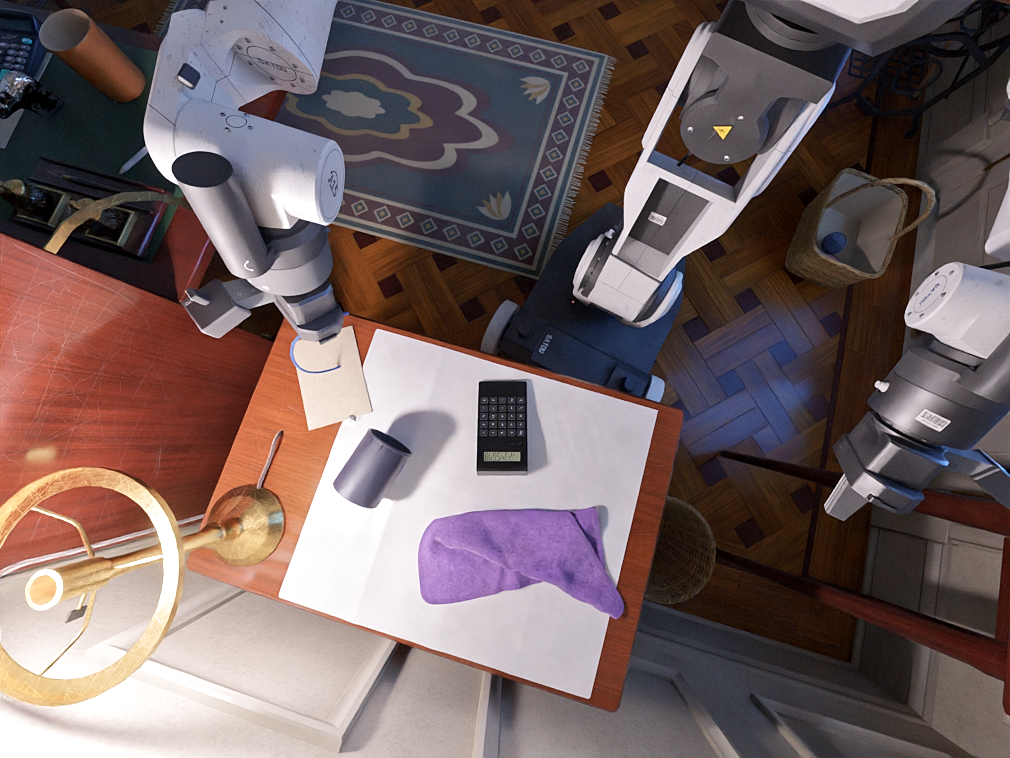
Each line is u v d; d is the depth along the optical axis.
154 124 0.257
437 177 1.484
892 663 1.094
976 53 1.191
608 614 0.599
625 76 1.563
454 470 0.644
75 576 0.368
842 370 1.356
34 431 0.475
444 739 0.509
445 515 0.632
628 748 0.593
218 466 0.803
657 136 0.498
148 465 0.643
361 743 0.466
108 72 0.630
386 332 0.685
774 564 1.251
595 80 1.552
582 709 0.654
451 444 0.651
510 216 1.454
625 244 0.677
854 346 1.370
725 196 0.524
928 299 0.357
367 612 0.608
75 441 0.524
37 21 0.678
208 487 0.792
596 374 1.165
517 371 0.671
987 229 1.246
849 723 0.843
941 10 0.276
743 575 1.246
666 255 0.678
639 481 0.639
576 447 0.649
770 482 1.294
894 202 1.313
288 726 0.449
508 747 0.527
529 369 0.673
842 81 1.554
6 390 0.437
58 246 0.469
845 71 1.562
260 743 0.428
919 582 1.087
